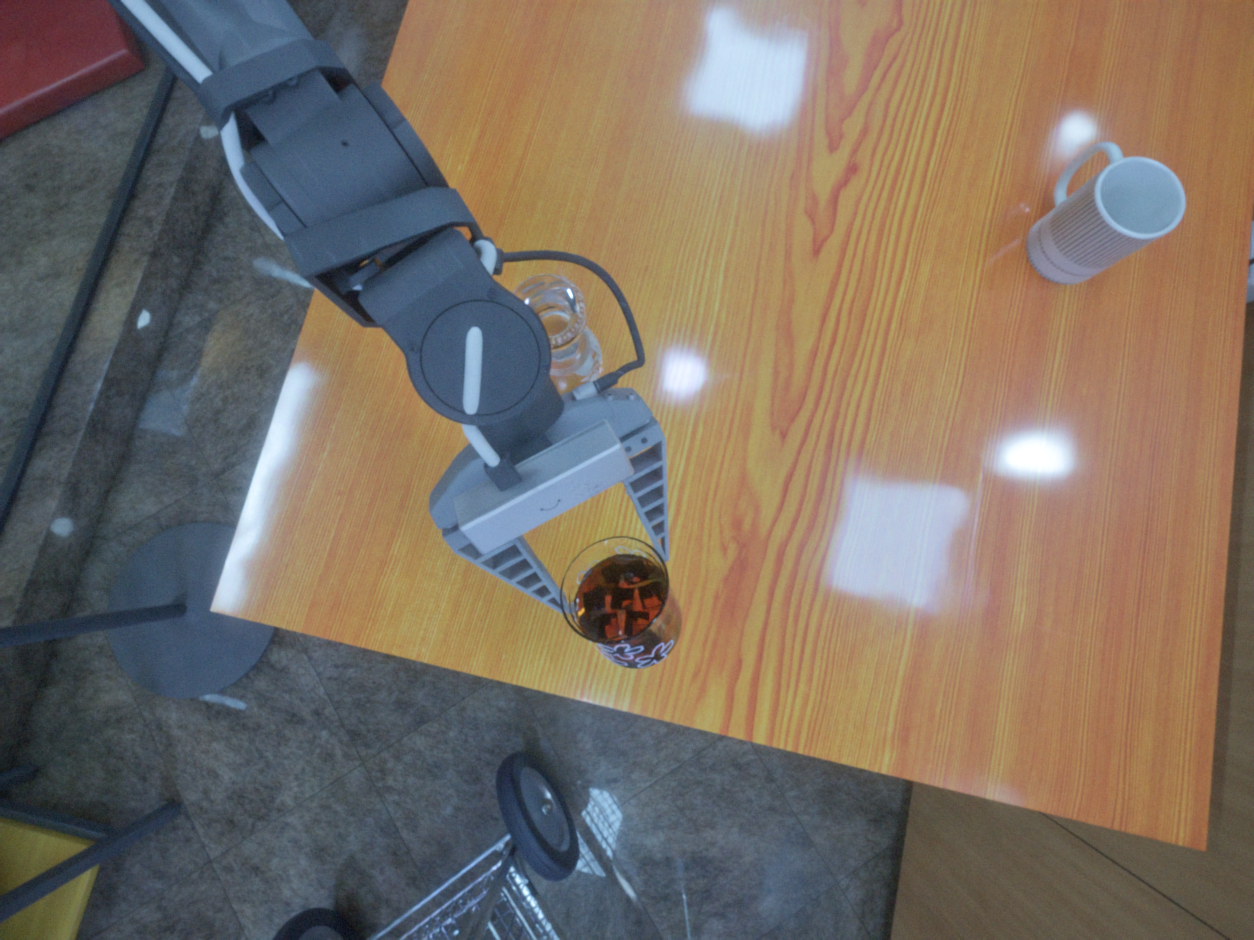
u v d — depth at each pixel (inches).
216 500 54.99
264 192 8.99
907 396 22.93
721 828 50.26
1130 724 21.02
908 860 46.25
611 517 22.32
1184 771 20.76
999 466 22.48
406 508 22.44
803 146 24.61
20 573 49.44
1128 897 27.74
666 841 50.15
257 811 50.81
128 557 54.26
